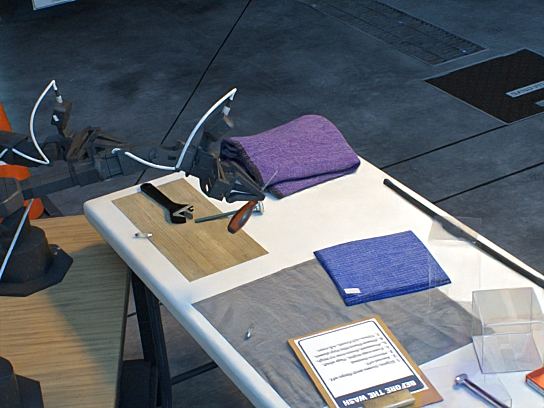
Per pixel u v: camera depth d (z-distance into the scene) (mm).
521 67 4779
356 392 1774
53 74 5118
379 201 2321
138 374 2847
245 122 4498
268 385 1816
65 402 2081
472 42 5071
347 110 4528
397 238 2174
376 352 1860
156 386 2844
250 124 4478
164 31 5510
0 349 2246
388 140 4257
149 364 2881
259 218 2297
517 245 3530
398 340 1894
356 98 4627
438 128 4317
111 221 2334
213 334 1952
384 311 1971
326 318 1966
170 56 5204
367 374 1811
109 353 2205
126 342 3232
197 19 5630
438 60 4919
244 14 5645
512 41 5051
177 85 4891
